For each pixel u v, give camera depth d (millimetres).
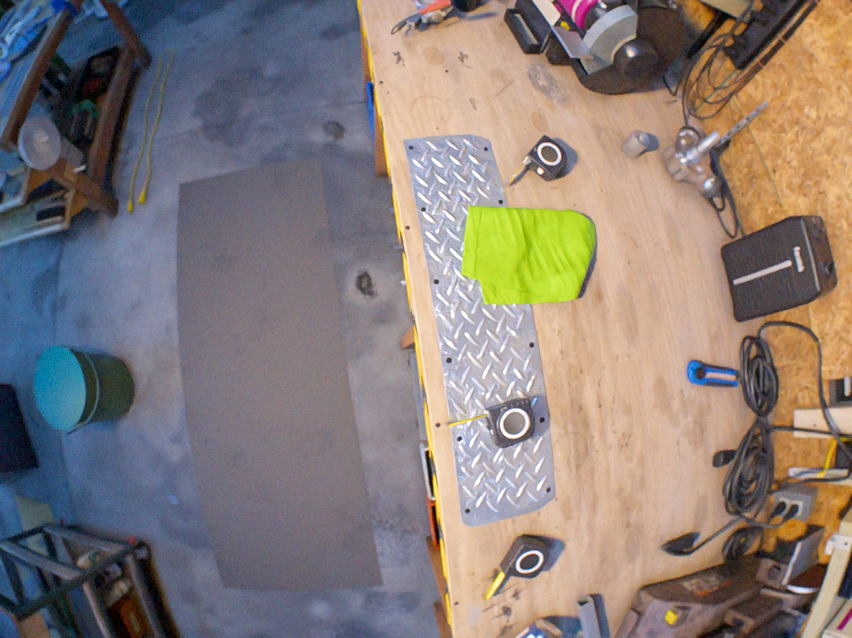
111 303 1398
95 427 1247
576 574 400
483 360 501
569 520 430
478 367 498
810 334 352
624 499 432
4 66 809
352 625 1031
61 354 1005
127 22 1466
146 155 1595
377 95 644
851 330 254
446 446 471
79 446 1218
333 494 1200
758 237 426
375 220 1480
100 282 1424
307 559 1122
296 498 1194
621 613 362
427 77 636
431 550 1032
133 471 1203
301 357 1339
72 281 1426
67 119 1416
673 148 548
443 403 487
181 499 1180
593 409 477
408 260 542
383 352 1345
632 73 505
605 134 606
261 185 1528
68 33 2001
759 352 470
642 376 486
